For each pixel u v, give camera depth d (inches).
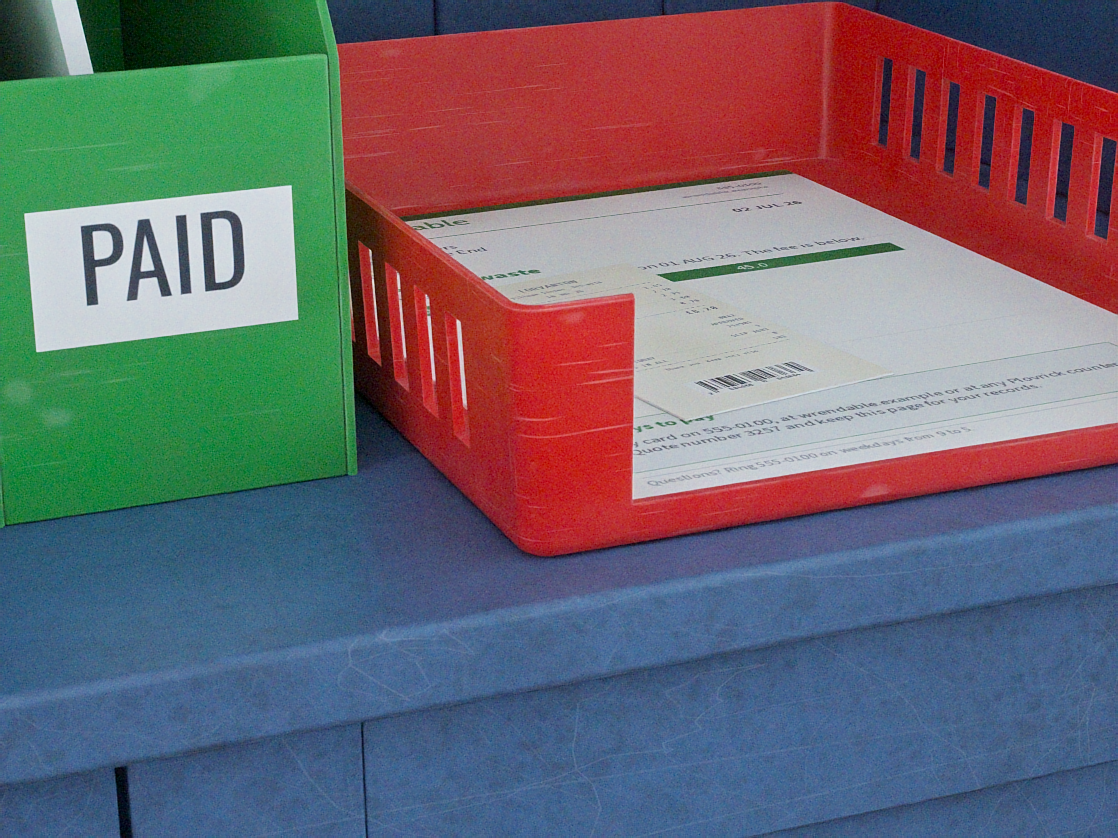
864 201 35.91
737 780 24.87
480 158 36.10
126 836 22.94
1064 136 36.32
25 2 26.51
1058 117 32.25
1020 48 37.10
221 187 24.72
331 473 26.07
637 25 36.47
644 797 24.52
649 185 36.99
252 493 25.71
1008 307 30.75
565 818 24.25
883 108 41.24
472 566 23.80
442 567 23.79
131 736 21.77
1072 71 35.90
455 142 35.90
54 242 24.26
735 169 37.59
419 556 24.05
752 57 37.28
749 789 24.95
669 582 23.40
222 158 24.63
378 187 35.64
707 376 28.31
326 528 24.77
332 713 22.43
